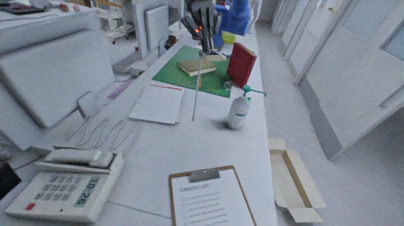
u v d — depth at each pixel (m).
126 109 0.701
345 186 1.832
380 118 1.555
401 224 1.172
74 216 0.363
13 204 0.378
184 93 0.854
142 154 0.557
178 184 0.497
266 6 7.744
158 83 0.883
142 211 0.434
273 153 1.994
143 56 1.112
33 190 0.402
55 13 1.821
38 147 0.681
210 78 1.007
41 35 0.504
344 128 1.931
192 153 0.593
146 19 1.009
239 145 0.656
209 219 0.441
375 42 1.820
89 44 0.634
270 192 0.530
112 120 0.644
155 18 1.080
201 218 0.440
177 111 0.726
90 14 0.651
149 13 0.993
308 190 1.599
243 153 0.629
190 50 1.282
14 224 0.377
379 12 1.947
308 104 2.906
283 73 3.872
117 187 0.467
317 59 2.977
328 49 2.719
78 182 0.416
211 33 0.429
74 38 0.571
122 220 0.412
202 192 0.491
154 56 1.463
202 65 1.052
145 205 0.445
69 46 0.559
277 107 2.772
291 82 3.582
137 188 0.473
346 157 2.167
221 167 0.566
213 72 1.071
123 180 0.483
